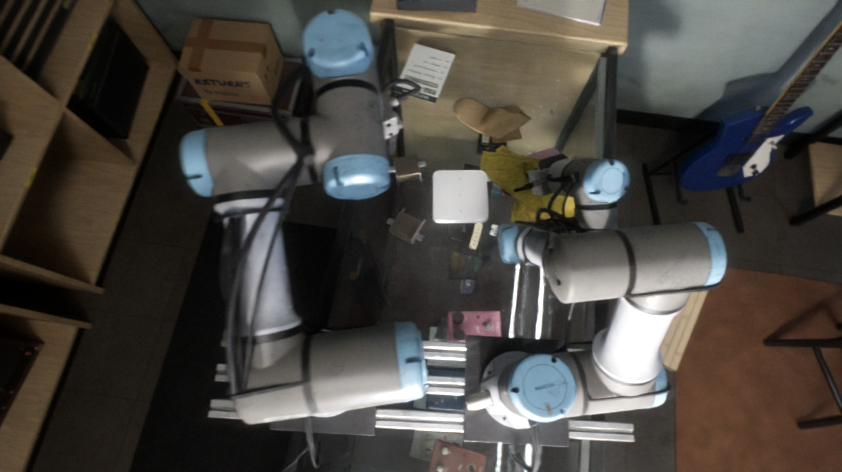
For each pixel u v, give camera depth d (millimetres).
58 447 1706
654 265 479
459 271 1416
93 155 1915
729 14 1497
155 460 1689
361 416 809
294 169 399
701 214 1980
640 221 1971
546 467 1683
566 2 1120
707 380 1770
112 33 1863
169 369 1786
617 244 485
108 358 1803
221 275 421
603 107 1054
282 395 412
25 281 1873
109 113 1878
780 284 1884
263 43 1766
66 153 1940
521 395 623
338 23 420
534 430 672
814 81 1708
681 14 1525
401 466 1536
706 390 1759
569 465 1684
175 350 1808
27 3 1505
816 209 1833
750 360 1793
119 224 1942
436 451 1022
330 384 413
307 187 2022
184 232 1960
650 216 1978
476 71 1263
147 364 1795
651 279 483
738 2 1452
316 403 417
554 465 1685
